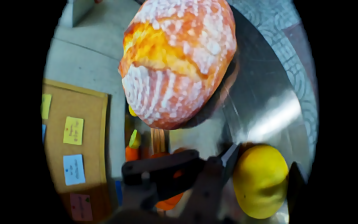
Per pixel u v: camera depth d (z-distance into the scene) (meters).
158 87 0.073
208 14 0.054
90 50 0.233
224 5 0.057
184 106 0.084
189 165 0.053
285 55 0.325
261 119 0.064
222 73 0.083
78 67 0.178
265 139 0.058
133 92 0.086
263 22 0.453
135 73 0.070
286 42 0.294
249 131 0.072
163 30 0.058
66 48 0.118
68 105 0.128
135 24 0.064
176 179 0.060
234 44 0.067
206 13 0.054
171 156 0.056
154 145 0.189
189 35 0.058
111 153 0.237
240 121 0.081
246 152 0.057
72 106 0.142
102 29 0.301
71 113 0.135
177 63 0.066
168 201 0.085
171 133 0.161
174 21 0.056
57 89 0.089
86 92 0.196
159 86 0.072
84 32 0.199
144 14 0.058
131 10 0.589
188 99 0.080
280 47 0.355
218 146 0.097
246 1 0.557
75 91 0.157
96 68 0.256
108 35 0.336
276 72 0.051
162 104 0.082
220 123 0.099
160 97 0.078
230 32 0.061
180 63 0.066
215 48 0.064
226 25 0.059
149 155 0.218
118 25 0.415
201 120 0.119
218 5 0.053
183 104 0.082
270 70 0.056
